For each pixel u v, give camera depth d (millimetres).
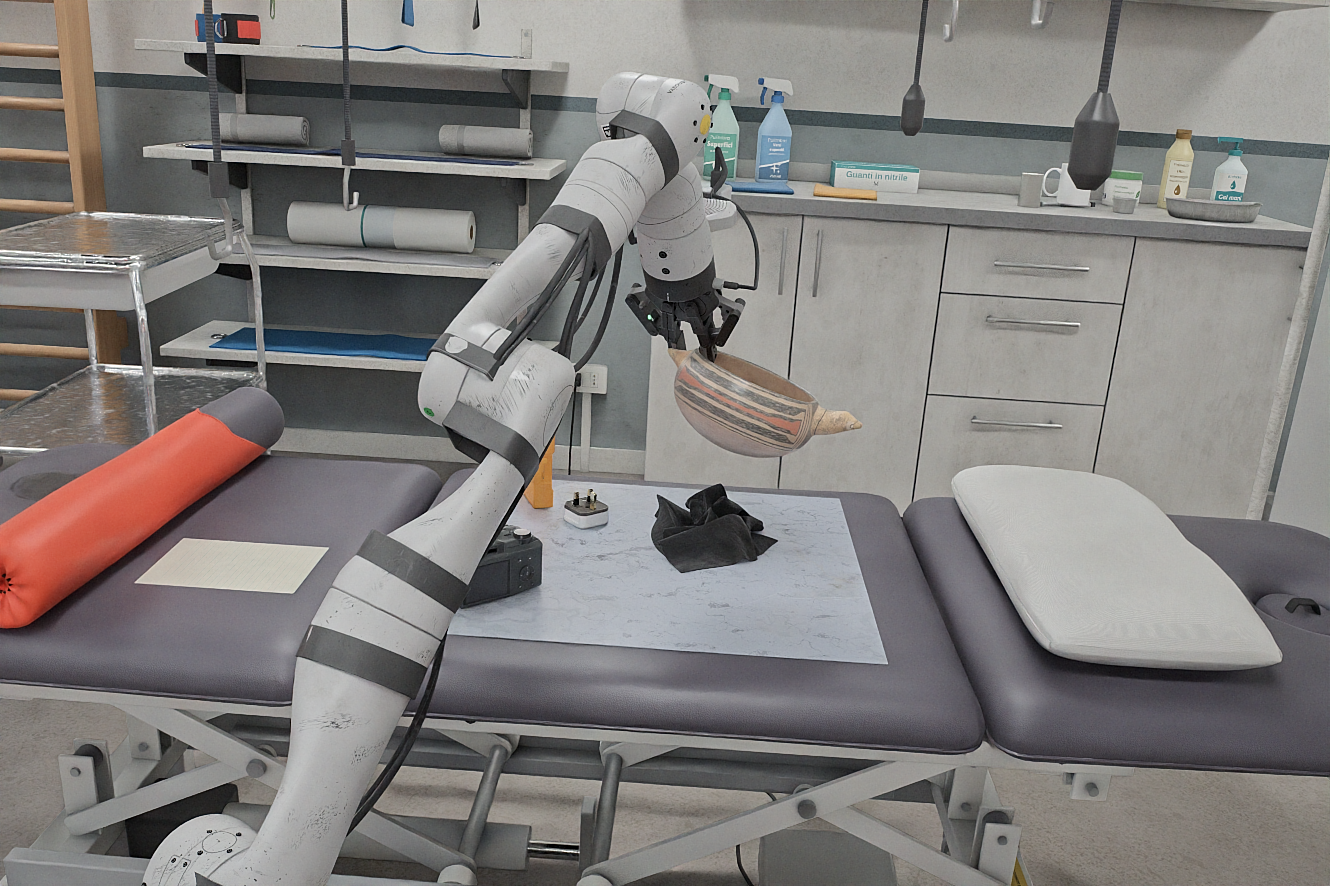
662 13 3009
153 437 1403
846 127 3082
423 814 1819
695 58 3042
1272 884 1762
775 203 2663
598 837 1442
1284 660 1205
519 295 917
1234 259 2680
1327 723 1101
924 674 1139
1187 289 2707
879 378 2808
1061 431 2832
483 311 886
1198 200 2775
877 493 2904
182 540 1344
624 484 1615
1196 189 3078
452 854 1376
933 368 2794
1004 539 1328
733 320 1186
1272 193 3090
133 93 3128
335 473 1590
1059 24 2976
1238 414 2799
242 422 1537
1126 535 1289
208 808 1514
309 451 3435
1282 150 3053
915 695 1110
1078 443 2840
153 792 1386
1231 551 1497
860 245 2706
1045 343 2763
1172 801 1962
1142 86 3017
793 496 1603
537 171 2799
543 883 1680
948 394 2813
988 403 2817
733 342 2794
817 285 2702
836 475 2893
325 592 1249
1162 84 3013
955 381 2802
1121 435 2829
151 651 1119
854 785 1321
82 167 3038
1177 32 2970
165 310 3323
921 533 1551
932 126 3072
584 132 3115
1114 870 1777
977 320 2752
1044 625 1147
